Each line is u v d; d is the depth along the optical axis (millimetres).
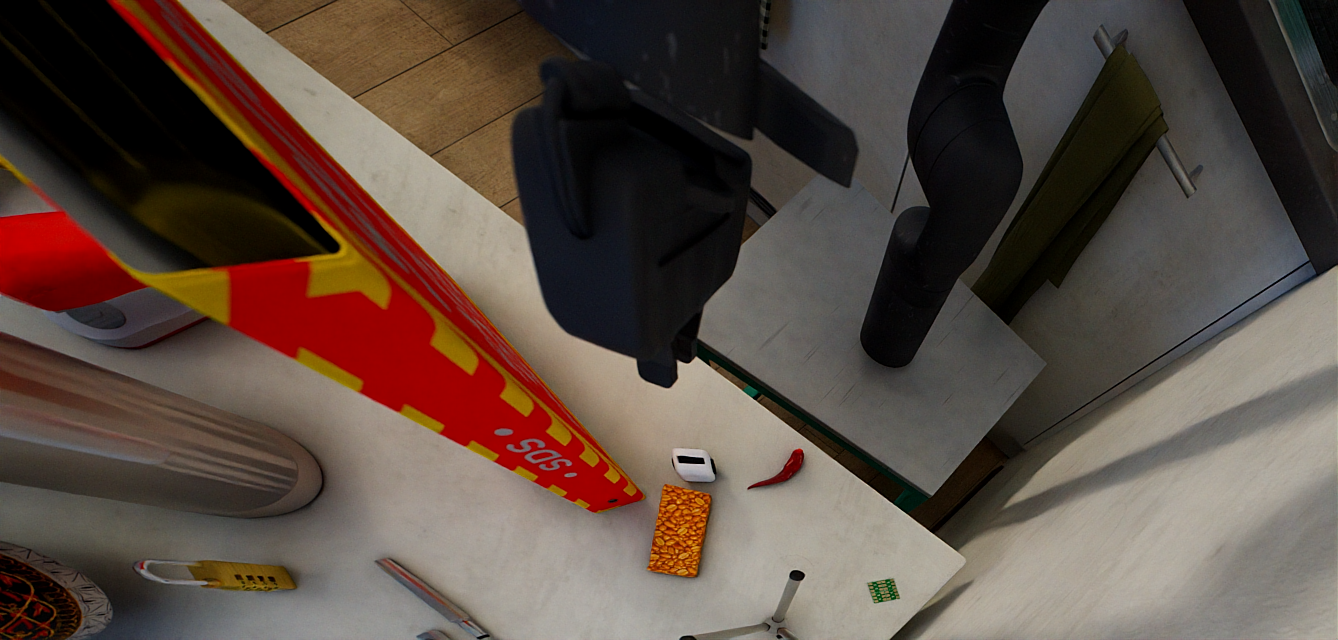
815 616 491
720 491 436
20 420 172
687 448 419
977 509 1030
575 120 124
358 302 138
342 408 329
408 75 776
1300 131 455
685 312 211
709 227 218
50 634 258
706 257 219
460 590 371
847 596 502
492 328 320
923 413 682
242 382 309
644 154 148
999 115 344
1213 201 548
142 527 301
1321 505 230
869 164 719
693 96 149
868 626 517
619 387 392
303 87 300
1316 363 364
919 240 424
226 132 131
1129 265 662
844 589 499
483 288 349
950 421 701
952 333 680
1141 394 743
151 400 241
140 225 130
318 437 327
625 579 416
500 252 350
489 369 186
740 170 202
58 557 290
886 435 665
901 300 513
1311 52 441
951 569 549
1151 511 368
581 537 398
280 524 326
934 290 493
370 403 334
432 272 254
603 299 161
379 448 340
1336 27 566
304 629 339
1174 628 237
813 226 584
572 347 376
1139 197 582
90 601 267
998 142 346
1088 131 512
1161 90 487
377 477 342
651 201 149
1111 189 560
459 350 170
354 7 741
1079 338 815
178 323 291
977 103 336
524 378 260
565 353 374
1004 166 358
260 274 121
